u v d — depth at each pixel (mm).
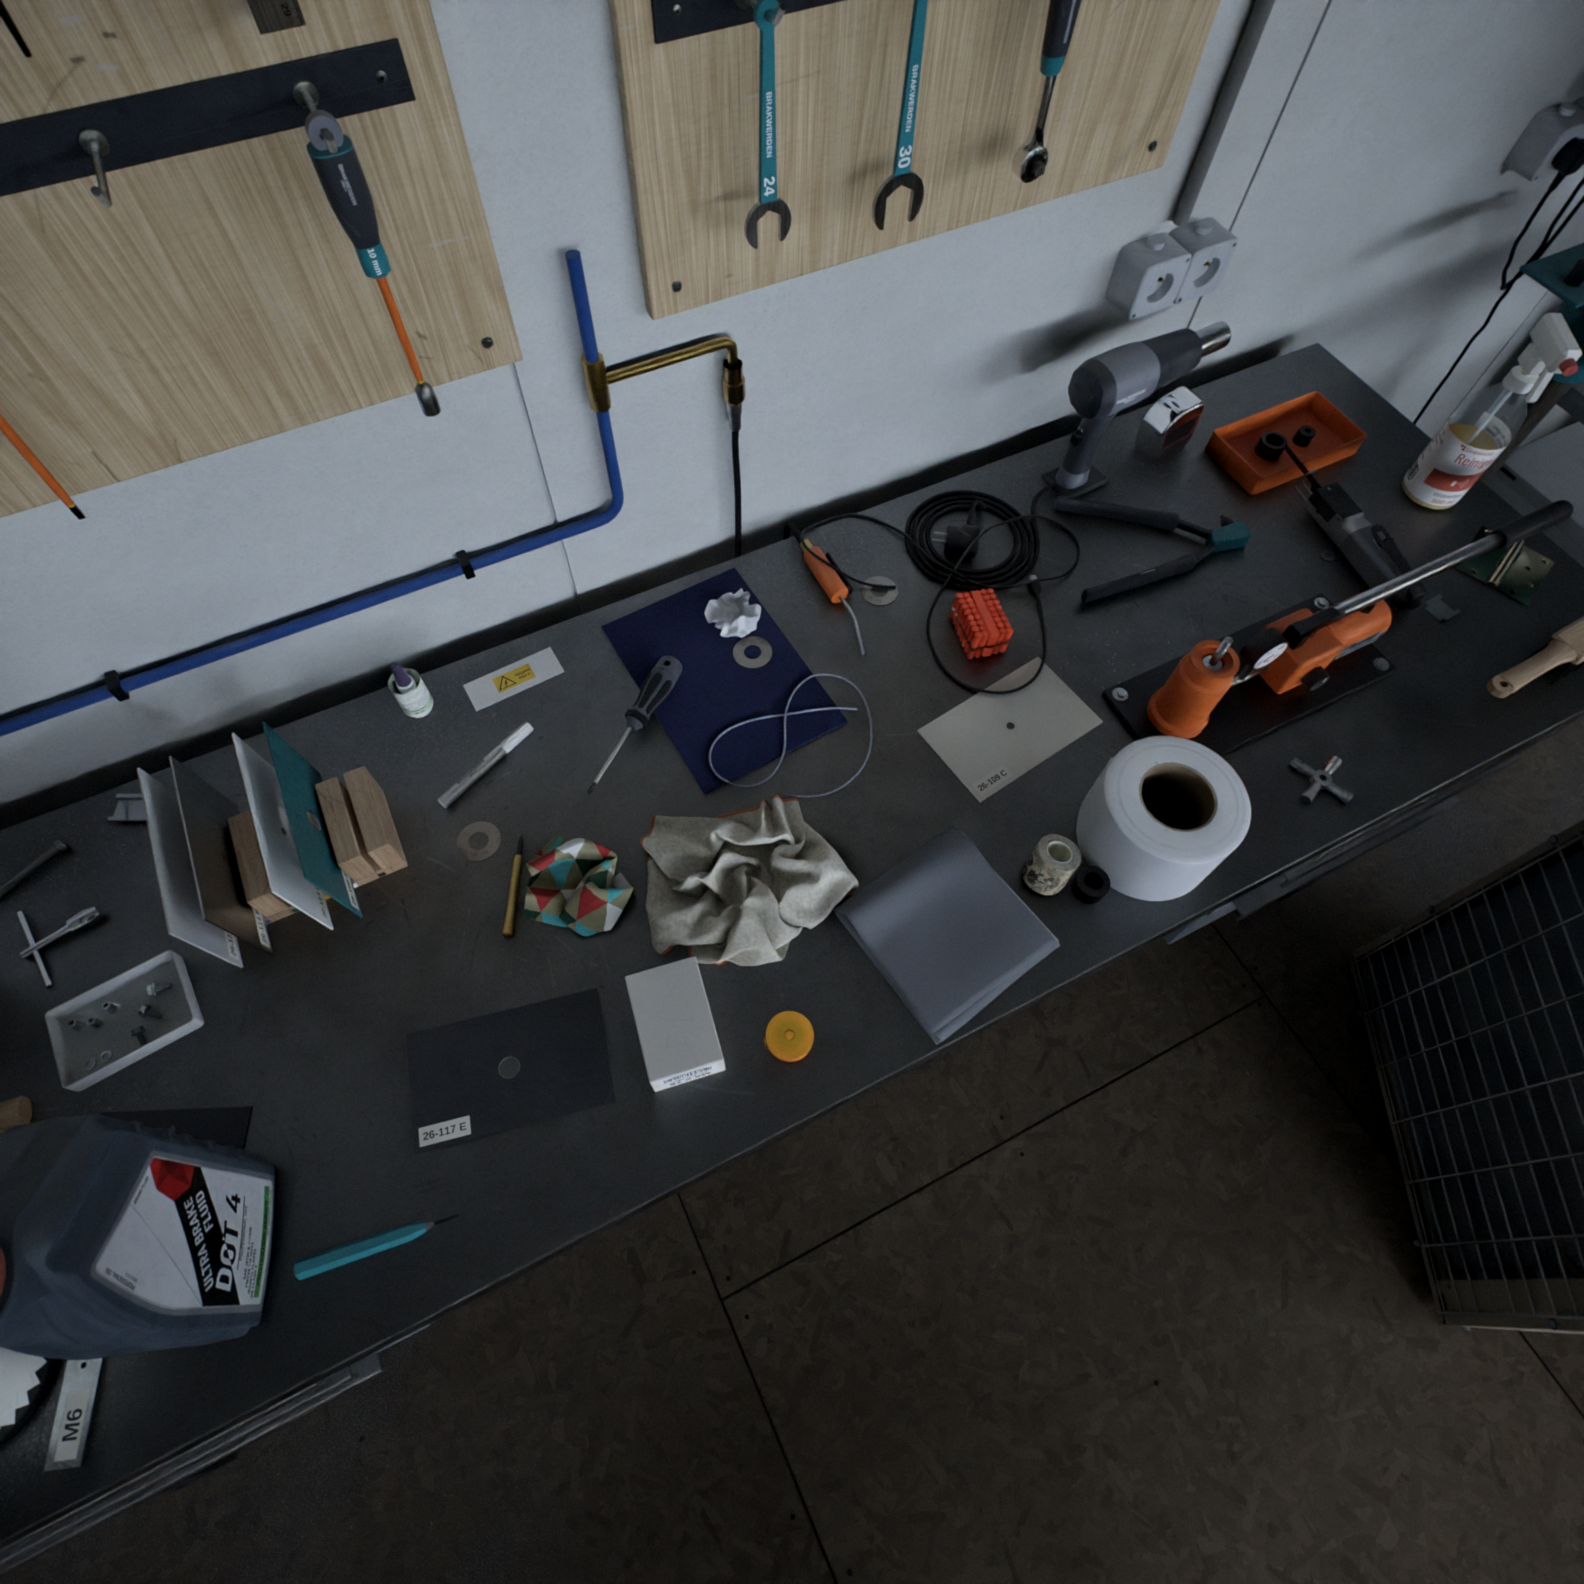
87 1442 798
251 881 984
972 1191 1708
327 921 1000
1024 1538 1467
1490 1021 1546
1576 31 1268
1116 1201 1701
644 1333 1597
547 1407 1546
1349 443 1349
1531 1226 1441
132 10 608
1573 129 1349
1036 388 1356
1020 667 1194
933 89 899
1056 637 1220
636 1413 1542
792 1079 948
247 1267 816
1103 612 1240
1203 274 1259
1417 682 1189
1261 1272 1647
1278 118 1155
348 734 1142
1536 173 1396
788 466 1253
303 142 706
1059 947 1017
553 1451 1517
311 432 912
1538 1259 1395
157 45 627
